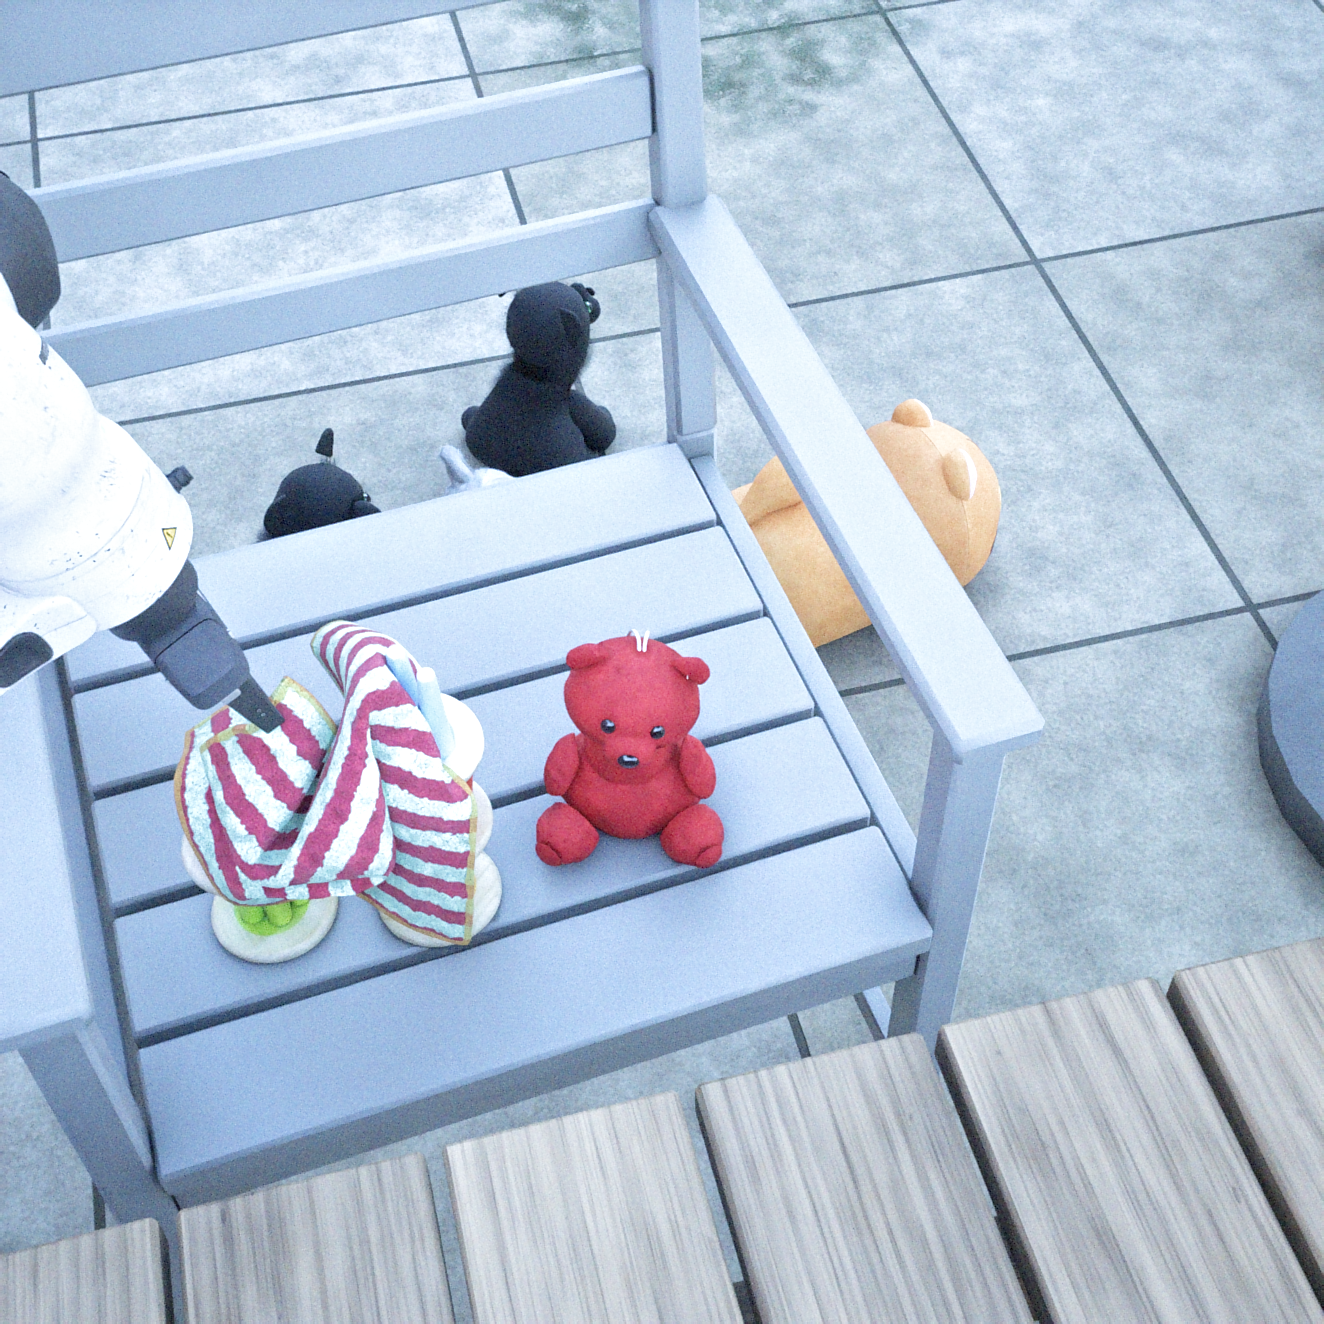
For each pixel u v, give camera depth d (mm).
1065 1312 706
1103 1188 738
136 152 2482
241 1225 734
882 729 1828
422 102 2549
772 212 2376
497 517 1409
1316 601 1853
